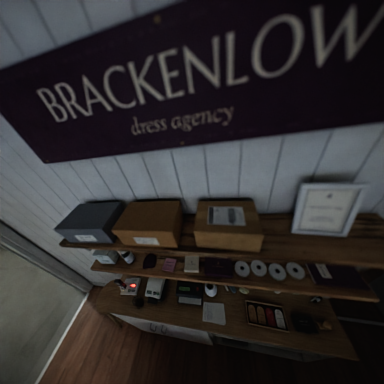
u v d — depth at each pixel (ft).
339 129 1.467
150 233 1.986
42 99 1.695
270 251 1.844
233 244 1.858
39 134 2.010
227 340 4.475
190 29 1.149
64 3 1.223
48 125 1.898
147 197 2.565
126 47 1.281
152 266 2.992
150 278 3.661
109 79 1.456
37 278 7.919
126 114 1.646
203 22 1.115
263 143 1.672
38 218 3.732
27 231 4.373
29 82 1.599
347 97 1.251
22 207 3.509
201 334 3.430
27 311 6.640
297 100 1.319
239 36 1.130
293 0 0.986
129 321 4.064
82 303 6.469
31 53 1.487
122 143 1.887
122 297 3.795
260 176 1.944
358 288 2.136
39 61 1.458
